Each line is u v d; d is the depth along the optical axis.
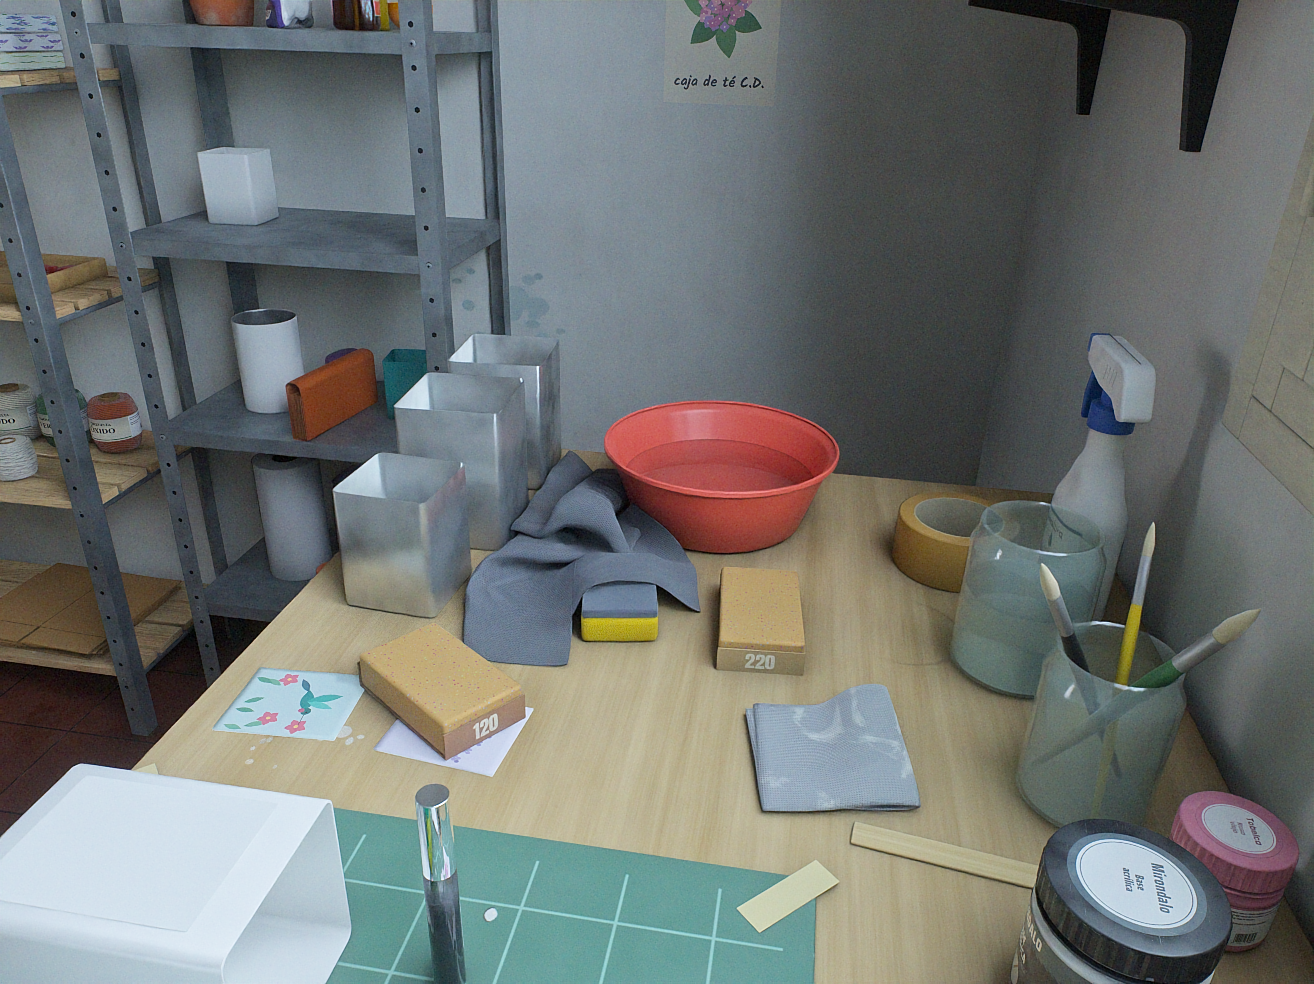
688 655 0.741
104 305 1.579
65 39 1.600
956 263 1.517
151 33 1.262
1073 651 0.563
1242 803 0.526
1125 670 0.581
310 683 0.696
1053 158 1.329
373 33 1.216
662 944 0.504
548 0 1.454
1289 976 0.500
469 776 0.616
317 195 1.643
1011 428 1.430
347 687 0.693
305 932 0.503
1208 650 0.519
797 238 1.541
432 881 0.441
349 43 1.226
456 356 0.971
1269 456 0.622
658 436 0.999
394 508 0.737
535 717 0.670
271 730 0.650
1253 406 0.651
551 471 1.000
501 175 1.545
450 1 1.477
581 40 1.470
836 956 0.504
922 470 1.672
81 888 0.410
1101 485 0.749
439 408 0.926
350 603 0.788
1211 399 0.746
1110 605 0.822
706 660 0.736
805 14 1.405
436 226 1.306
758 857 0.562
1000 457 1.486
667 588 0.782
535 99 1.517
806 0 1.397
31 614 1.857
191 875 0.418
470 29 1.489
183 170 1.663
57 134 1.673
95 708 1.856
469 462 0.841
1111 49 1.103
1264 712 0.622
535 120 1.531
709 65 1.454
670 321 1.634
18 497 1.611
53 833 0.437
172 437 1.525
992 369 1.578
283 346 1.561
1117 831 0.462
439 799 0.427
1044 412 1.247
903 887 0.545
